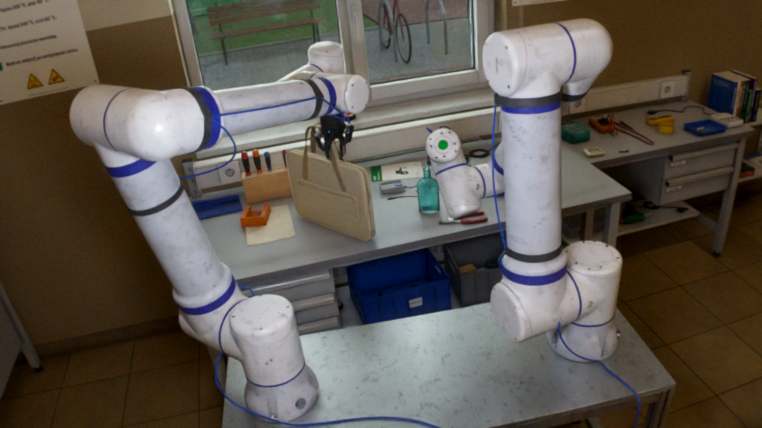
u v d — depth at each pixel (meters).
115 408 2.379
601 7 2.622
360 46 2.533
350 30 2.491
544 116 1.202
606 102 2.797
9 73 2.100
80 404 2.409
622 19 2.677
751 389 2.135
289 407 1.439
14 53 2.073
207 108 1.101
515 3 2.504
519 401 1.440
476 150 2.494
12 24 2.024
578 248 1.507
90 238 2.503
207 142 1.129
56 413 2.366
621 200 2.060
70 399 2.439
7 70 2.093
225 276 1.433
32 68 2.117
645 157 2.457
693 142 2.491
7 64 2.083
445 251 2.631
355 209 1.886
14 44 2.059
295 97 1.320
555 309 1.395
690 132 2.588
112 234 2.523
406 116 2.576
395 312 2.396
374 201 2.178
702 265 2.881
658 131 2.610
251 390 1.453
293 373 1.427
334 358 1.645
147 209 1.220
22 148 2.248
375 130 2.416
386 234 1.962
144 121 1.014
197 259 1.340
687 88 2.918
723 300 2.624
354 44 2.522
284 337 1.369
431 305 2.445
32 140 2.245
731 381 2.187
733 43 2.903
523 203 1.294
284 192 2.262
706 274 2.812
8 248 2.419
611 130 2.648
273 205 2.226
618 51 2.751
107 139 1.079
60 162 2.318
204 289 1.384
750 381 2.172
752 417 2.017
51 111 2.216
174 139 1.049
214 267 1.392
